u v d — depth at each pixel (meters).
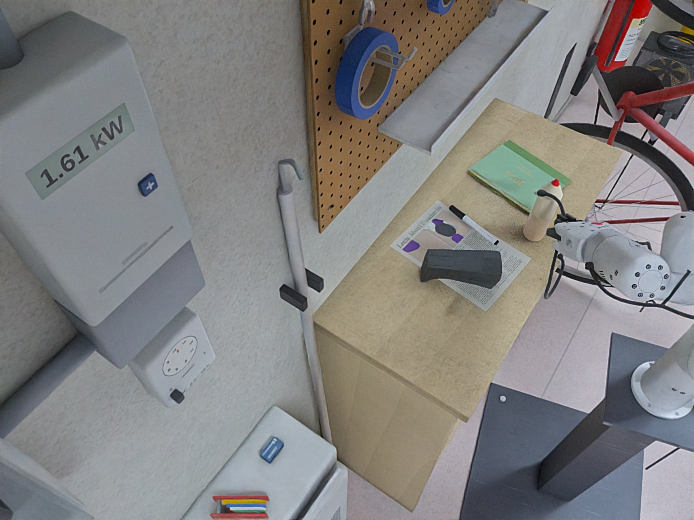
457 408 1.032
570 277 2.144
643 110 1.598
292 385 1.253
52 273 0.429
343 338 1.112
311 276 0.955
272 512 1.067
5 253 0.455
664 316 2.128
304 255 0.965
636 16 2.297
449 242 1.250
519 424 1.872
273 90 0.659
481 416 1.899
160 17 0.473
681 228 0.811
